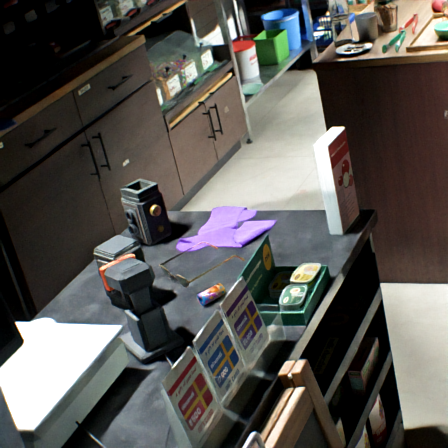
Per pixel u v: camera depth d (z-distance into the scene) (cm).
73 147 371.8
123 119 405.2
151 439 151.7
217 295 188.4
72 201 371.0
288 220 216.7
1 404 84.5
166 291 196.6
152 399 161.9
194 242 213.0
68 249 368.4
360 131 335.1
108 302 197.0
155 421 156.0
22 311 346.3
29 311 351.3
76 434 156.8
